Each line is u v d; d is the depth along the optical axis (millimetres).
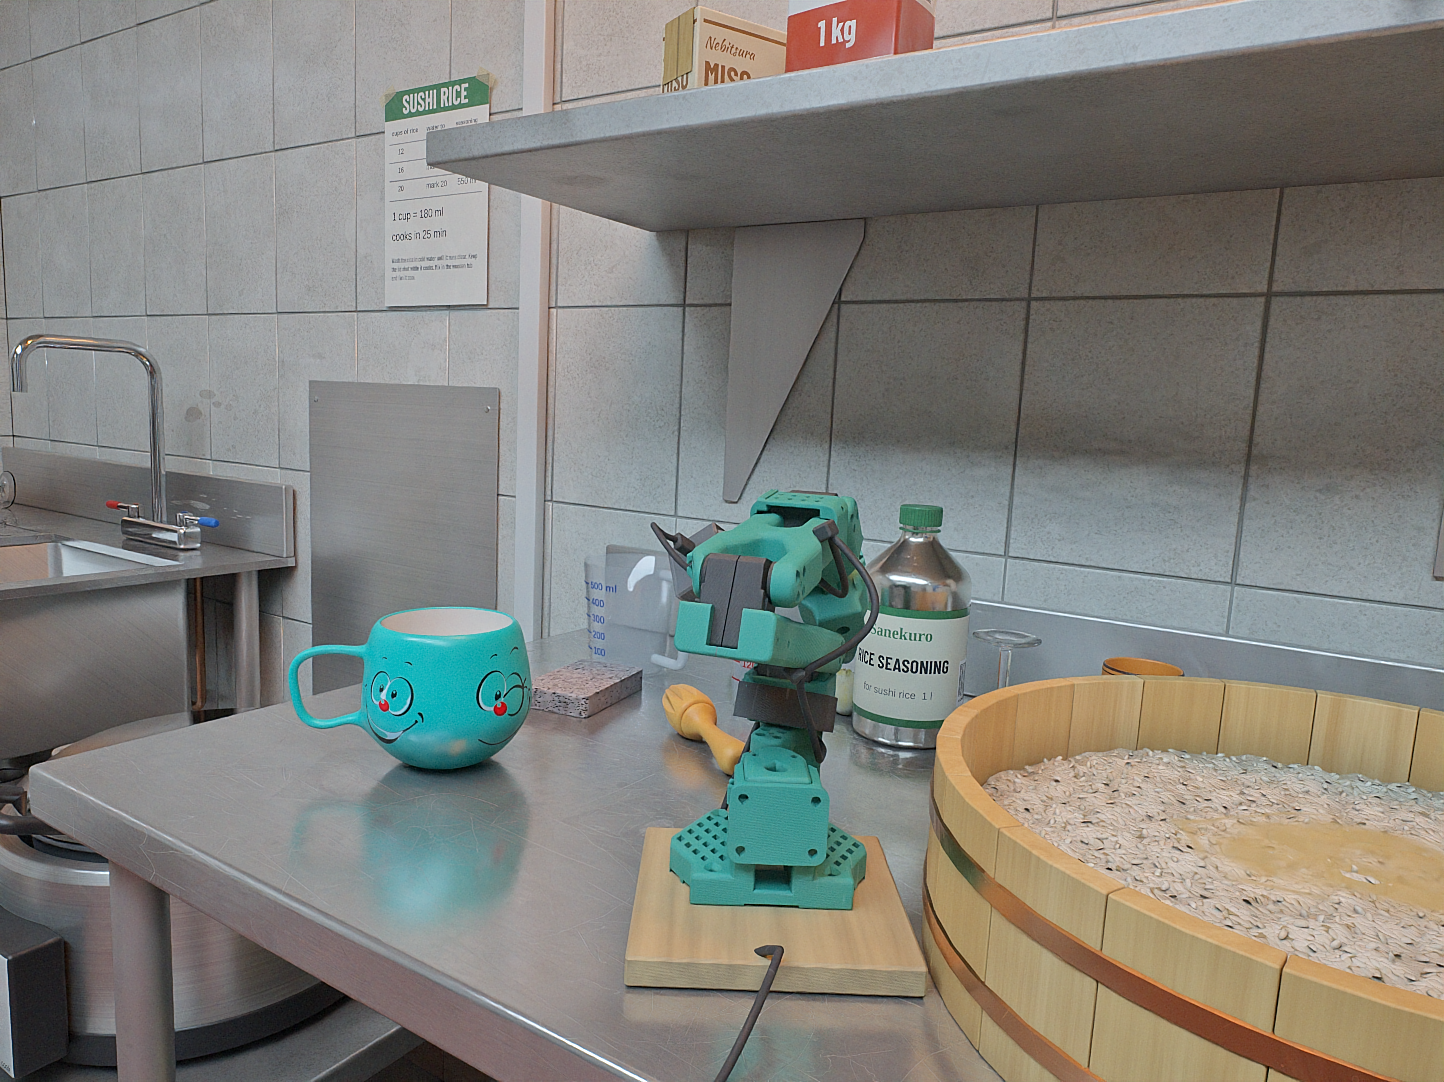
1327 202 794
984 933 420
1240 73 553
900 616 794
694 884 505
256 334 1607
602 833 624
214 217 1641
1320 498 816
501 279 1298
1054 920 379
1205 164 744
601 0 1168
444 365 1373
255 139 1560
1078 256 902
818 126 694
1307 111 612
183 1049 995
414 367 1407
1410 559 786
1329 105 599
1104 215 887
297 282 1535
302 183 1506
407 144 1364
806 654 499
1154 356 875
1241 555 852
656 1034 427
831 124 688
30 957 928
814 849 503
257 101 1548
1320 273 801
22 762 2215
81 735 1382
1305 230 804
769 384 1085
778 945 449
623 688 909
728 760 721
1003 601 956
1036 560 951
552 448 1278
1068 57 571
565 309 1244
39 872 967
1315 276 803
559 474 1274
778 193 913
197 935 986
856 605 630
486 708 685
